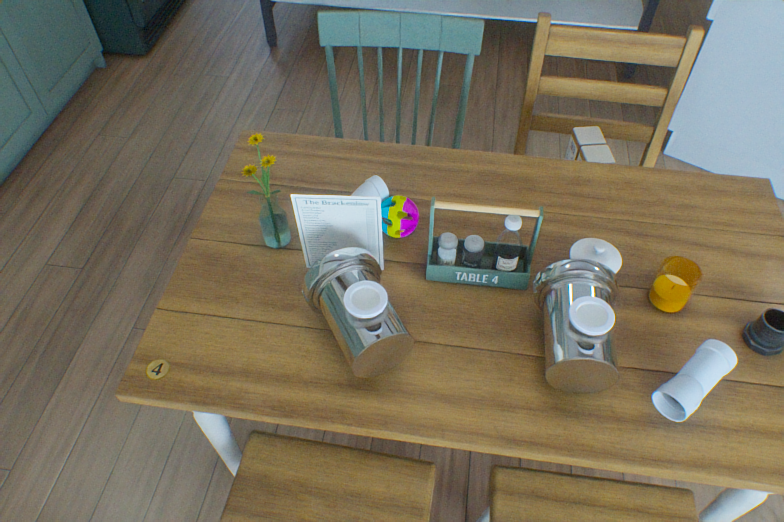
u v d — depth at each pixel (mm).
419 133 2595
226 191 1305
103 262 2151
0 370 1879
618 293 996
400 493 1187
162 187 2393
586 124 1652
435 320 1092
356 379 1017
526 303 1114
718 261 1175
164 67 2921
